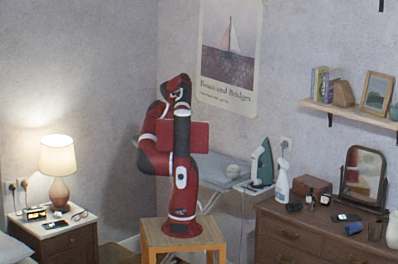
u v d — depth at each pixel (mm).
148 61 4983
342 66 4245
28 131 4225
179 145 3642
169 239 3629
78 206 4373
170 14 4936
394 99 4087
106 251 4789
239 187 4291
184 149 3650
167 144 3689
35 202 4318
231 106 4719
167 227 3726
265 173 4322
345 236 3792
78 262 4196
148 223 3772
